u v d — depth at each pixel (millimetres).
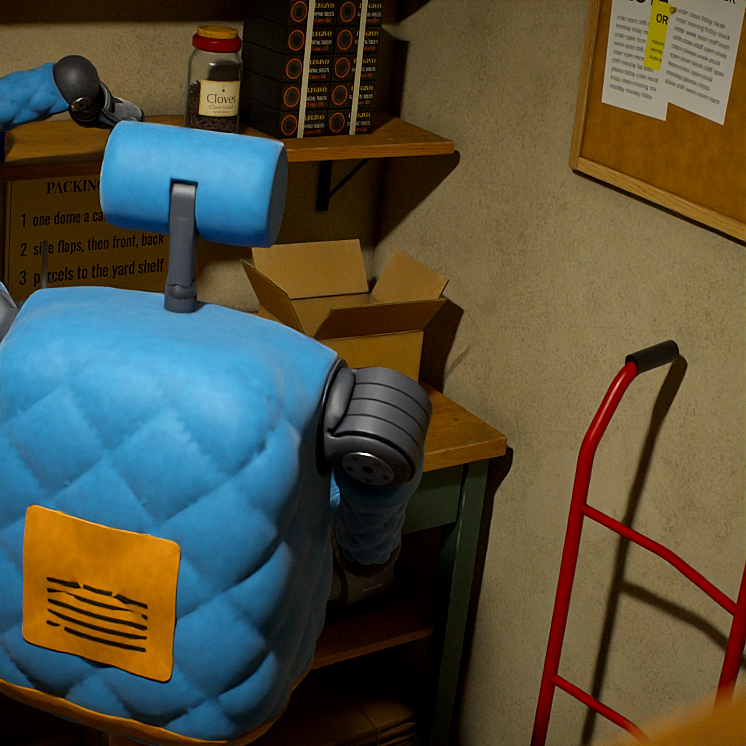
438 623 2652
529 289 2488
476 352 2634
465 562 2603
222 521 1449
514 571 2611
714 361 2143
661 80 2140
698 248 2144
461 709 2799
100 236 2495
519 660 2627
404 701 2794
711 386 2154
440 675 2670
